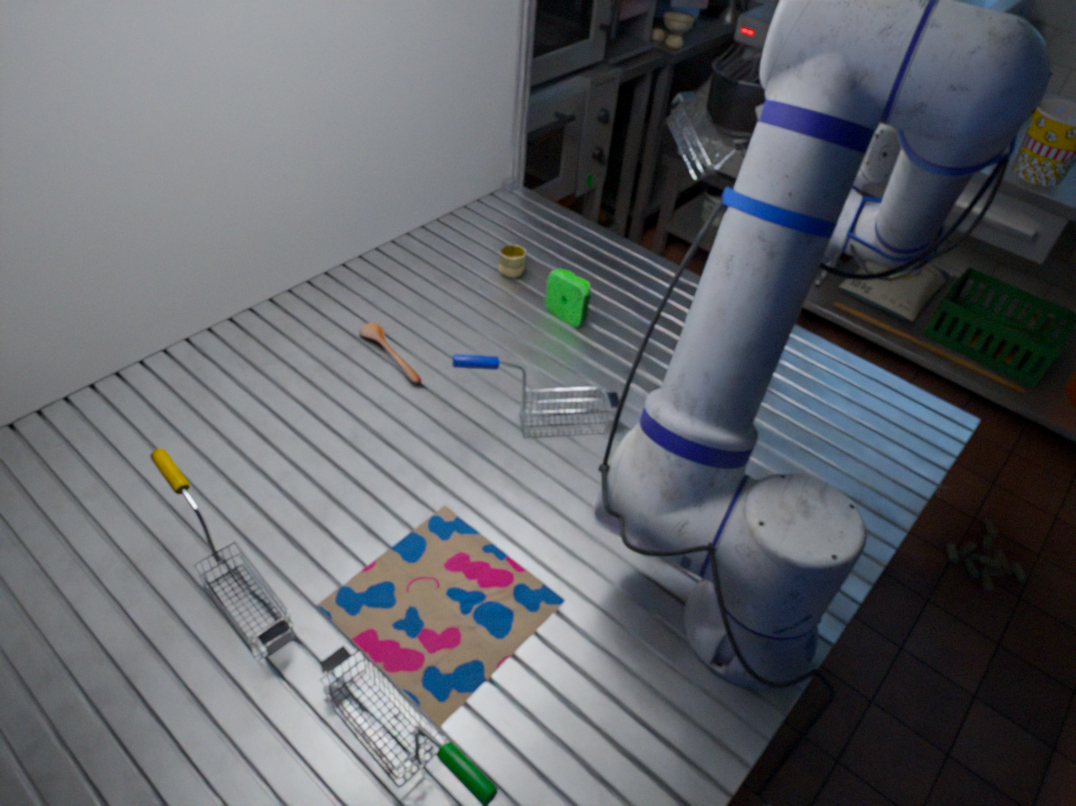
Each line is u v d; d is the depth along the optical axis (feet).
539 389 5.043
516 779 3.276
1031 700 6.580
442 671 3.596
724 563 3.298
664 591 4.044
